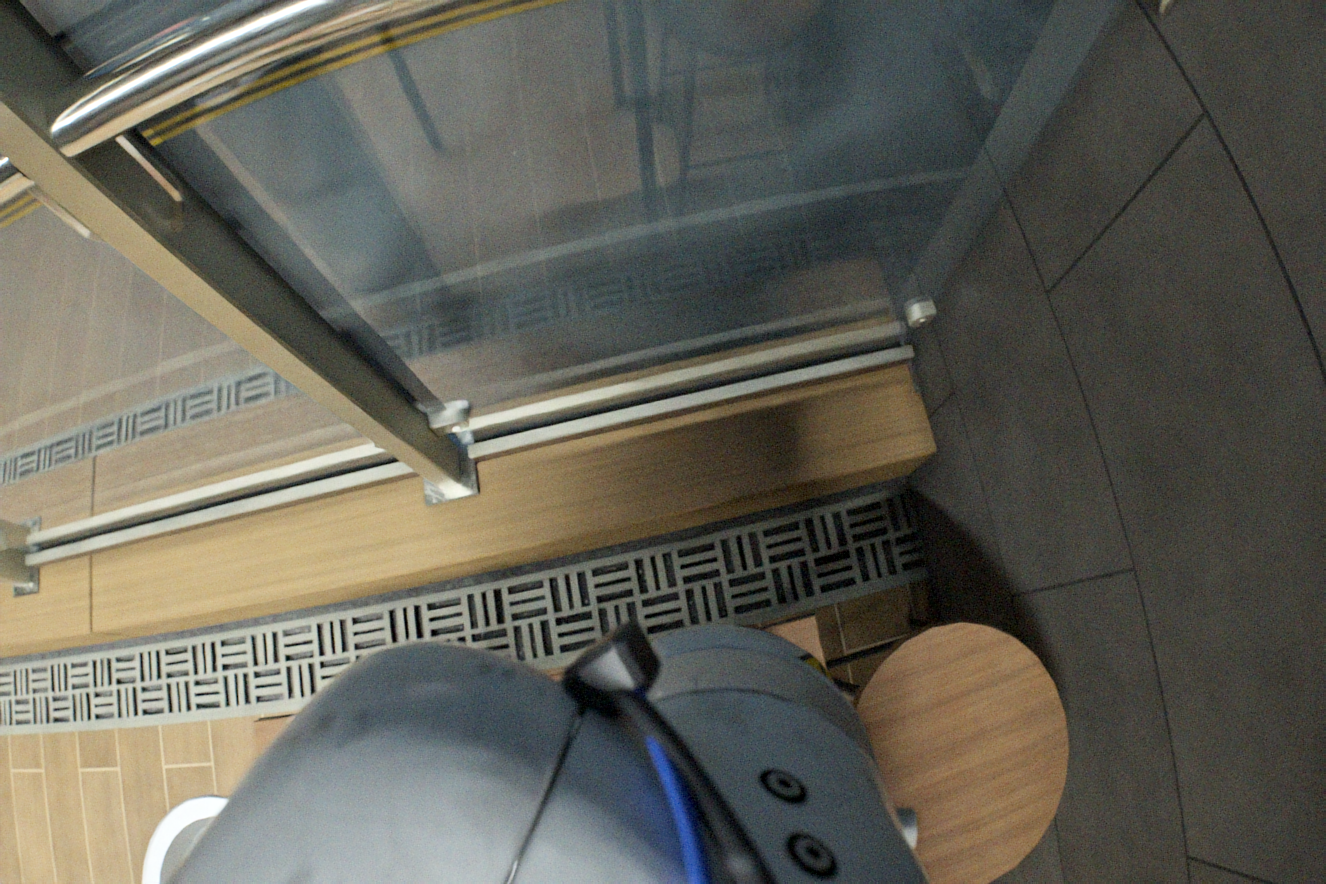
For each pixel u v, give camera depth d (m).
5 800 1.181
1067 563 0.716
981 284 0.815
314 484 1.089
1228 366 0.421
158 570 1.119
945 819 0.674
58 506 1.262
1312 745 0.346
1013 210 0.700
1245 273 0.384
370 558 1.092
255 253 0.550
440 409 0.990
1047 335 0.687
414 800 0.071
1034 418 0.747
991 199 0.742
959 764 0.689
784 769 0.101
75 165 0.324
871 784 0.110
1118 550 0.610
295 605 1.185
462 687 0.088
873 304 1.221
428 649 0.098
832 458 1.073
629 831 0.075
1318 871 0.324
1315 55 0.268
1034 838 0.655
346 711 0.082
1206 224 0.415
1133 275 0.521
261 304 0.551
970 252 0.825
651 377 1.135
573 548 1.170
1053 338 0.676
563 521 1.083
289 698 1.215
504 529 1.087
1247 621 0.425
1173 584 0.524
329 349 0.684
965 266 0.847
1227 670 0.452
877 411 1.087
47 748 1.212
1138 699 0.590
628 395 1.130
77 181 0.334
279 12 0.294
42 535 1.163
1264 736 0.402
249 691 1.233
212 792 1.170
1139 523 0.570
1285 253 0.341
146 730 1.212
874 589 1.181
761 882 0.067
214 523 1.122
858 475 1.103
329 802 0.069
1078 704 0.715
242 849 0.064
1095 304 0.588
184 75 0.302
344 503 1.122
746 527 1.231
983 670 0.714
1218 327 0.425
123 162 0.371
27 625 1.112
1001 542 0.882
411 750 0.076
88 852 1.142
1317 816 0.333
